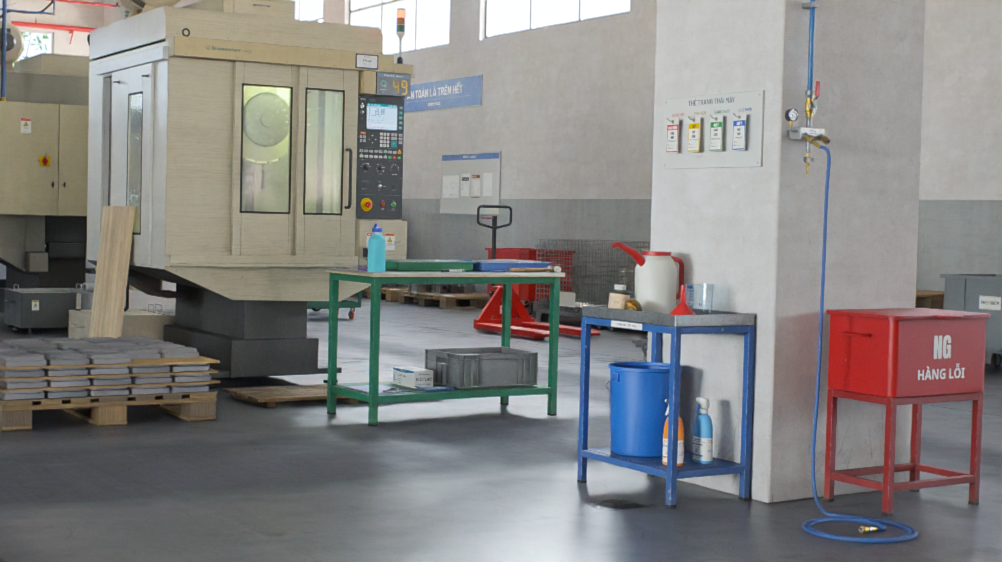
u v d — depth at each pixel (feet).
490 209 60.982
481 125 61.706
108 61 31.034
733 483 19.293
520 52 59.123
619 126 53.440
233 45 28.492
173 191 28.314
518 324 47.000
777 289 18.648
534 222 58.246
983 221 39.432
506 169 60.024
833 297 19.177
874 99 19.412
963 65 40.003
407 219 67.281
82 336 33.362
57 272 43.808
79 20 106.295
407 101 67.202
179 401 24.706
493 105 60.888
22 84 42.442
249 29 29.193
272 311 30.125
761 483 18.831
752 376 18.884
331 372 26.148
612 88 53.805
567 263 55.176
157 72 28.689
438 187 64.827
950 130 40.395
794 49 18.617
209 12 28.886
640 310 19.281
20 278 45.446
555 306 26.658
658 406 19.332
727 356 19.399
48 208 41.570
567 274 55.199
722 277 19.485
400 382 26.441
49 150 41.509
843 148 19.151
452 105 63.698
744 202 19.113
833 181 19.082
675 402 18.228
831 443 18.917
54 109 41.529
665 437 18.811
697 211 19.926
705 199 19.783
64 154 41.739
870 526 17.056
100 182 31.904
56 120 41.574
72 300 41.791
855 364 18.506
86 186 42.117
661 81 20.594
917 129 19.871
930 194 41.006
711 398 19.675
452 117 63.779
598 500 18.676
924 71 41.185
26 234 42.691
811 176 18.871
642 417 19.326
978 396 18.868
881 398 18.170
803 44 18.695
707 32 19.744
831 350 18.866
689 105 20.006
